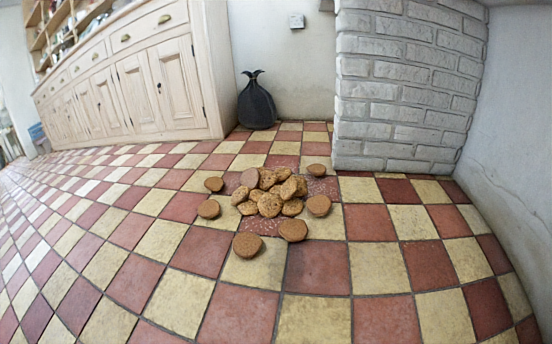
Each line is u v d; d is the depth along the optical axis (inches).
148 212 23.73
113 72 37.13
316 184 26.61
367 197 23.32
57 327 7.92
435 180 24.48
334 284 14.43
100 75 37.96
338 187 25.84
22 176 44.16
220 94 39.75
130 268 16.01
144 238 19.76
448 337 7.64
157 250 18.35
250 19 37.59
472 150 19.28
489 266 10.84
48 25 30.99
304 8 34.13
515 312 5.54
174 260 17.34
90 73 37.80
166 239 19.73
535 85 6.45
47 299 9.94
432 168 24.92
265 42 40.56
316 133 42.26
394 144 24.41
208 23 30.15
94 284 13.62
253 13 36.60
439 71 17.06
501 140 13.26
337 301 13.09
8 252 12.73
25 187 34.17
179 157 37.57
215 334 11.32
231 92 45.53
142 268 16.19
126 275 15.21
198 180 29.70
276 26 37.82
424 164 24.82
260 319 12.44
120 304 12.47
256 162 33.08
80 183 32.42
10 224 18.71
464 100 17.68
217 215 22.85
